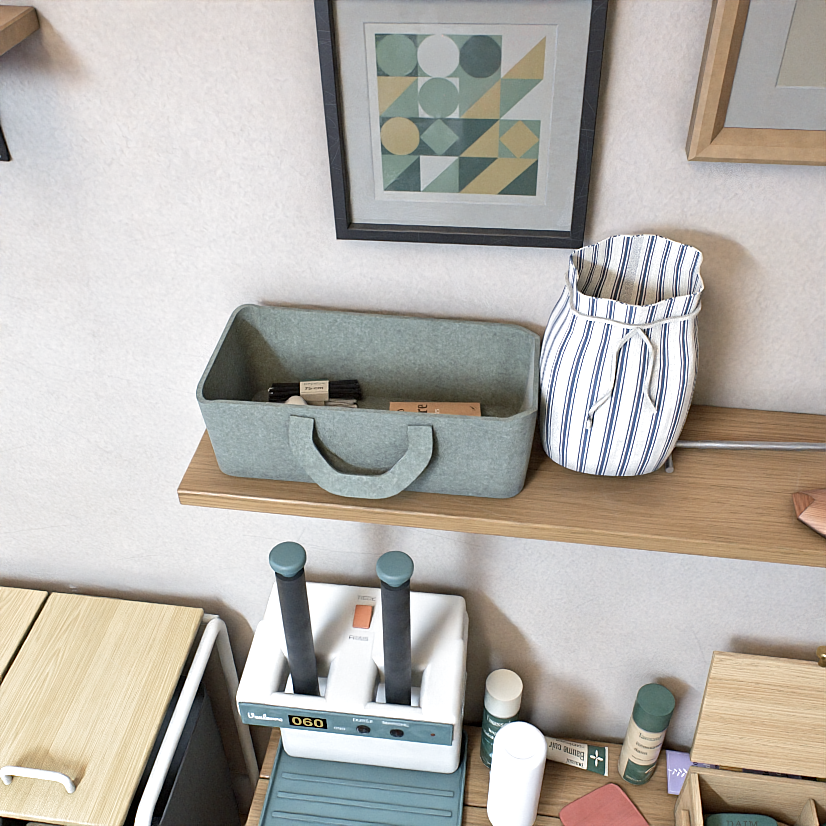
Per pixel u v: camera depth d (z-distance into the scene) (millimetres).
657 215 849
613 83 776
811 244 847
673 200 837
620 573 1178
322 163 861
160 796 1623
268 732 1564
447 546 1190
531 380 878
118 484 1199
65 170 904
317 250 924
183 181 894
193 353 1035
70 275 988
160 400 1090
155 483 1188
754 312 902
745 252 861
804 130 767
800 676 1151
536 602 1239
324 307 969
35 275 994
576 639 1280
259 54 802
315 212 896
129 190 909
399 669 1036
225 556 1267
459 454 833
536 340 896
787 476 895
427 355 950
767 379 951
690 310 756
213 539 1246
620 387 784
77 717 1145
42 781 1080
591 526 845
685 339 770
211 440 869
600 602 1221
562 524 847
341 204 860
